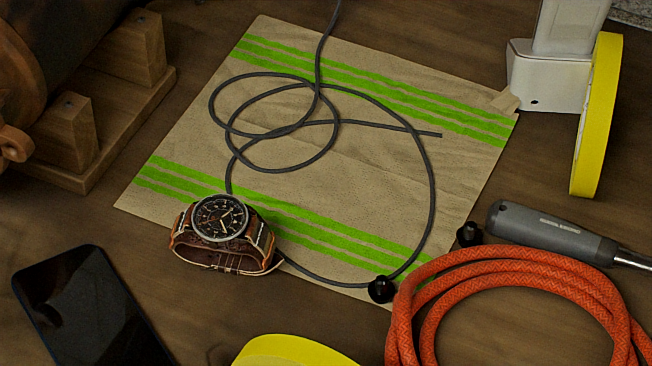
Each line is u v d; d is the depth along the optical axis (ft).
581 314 3.293
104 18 3.464
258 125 3.707
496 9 4.054
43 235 3.443
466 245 3.400
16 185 3.557
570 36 3.607
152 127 3.706
